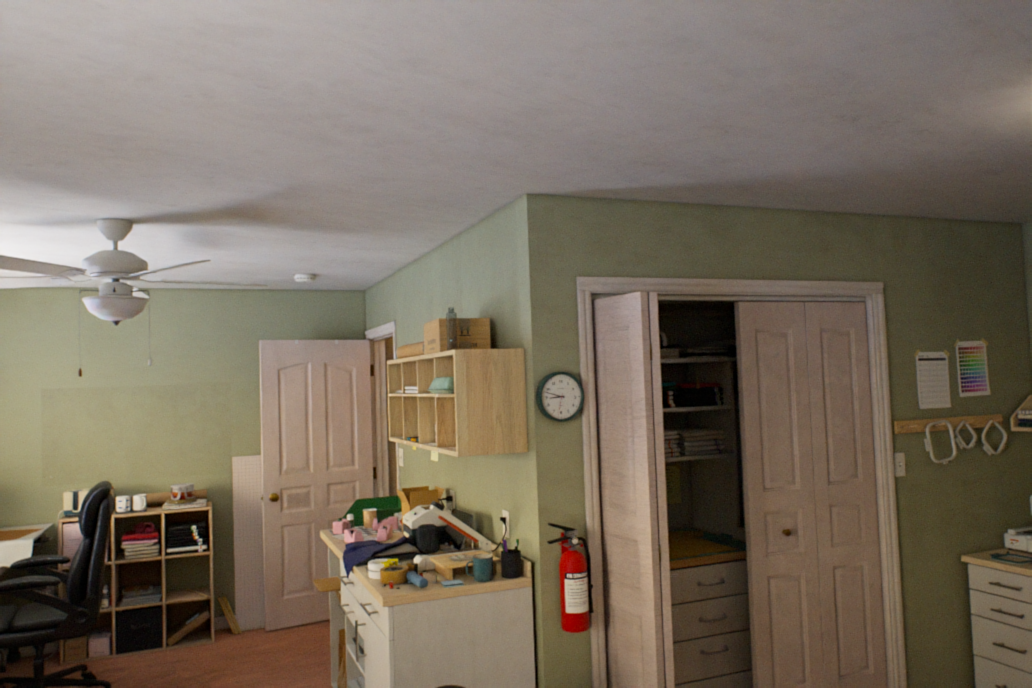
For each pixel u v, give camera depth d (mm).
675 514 4306
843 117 2387
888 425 3832
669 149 2658
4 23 1603
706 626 3638
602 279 3299
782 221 3686
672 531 4196
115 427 5517
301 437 5769
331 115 2211
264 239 3988
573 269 3269
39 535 4912
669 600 3000
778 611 3587
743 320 3608
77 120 2179
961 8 1687
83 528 4278
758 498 3581
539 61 1888
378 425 6093
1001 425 4117
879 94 2198
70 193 2955
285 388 5731
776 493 3619
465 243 3933
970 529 4014
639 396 3041
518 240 3296
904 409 3897
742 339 3600
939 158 2895
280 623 5611
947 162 2956
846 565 3749
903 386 3903
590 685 3187
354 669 3898
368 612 3087
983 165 3019
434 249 4435
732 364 4479
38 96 1996
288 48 1767
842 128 2495
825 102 2248
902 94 2204
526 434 3230
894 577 3797
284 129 2315
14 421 5297
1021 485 4169
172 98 2042
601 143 2563
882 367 3847
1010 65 2019
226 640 5421
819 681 3646
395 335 5293
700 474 4274
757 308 3641
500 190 3143
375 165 2726
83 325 5482
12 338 5321
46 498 5339
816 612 3663
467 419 3140
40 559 4559
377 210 3422
